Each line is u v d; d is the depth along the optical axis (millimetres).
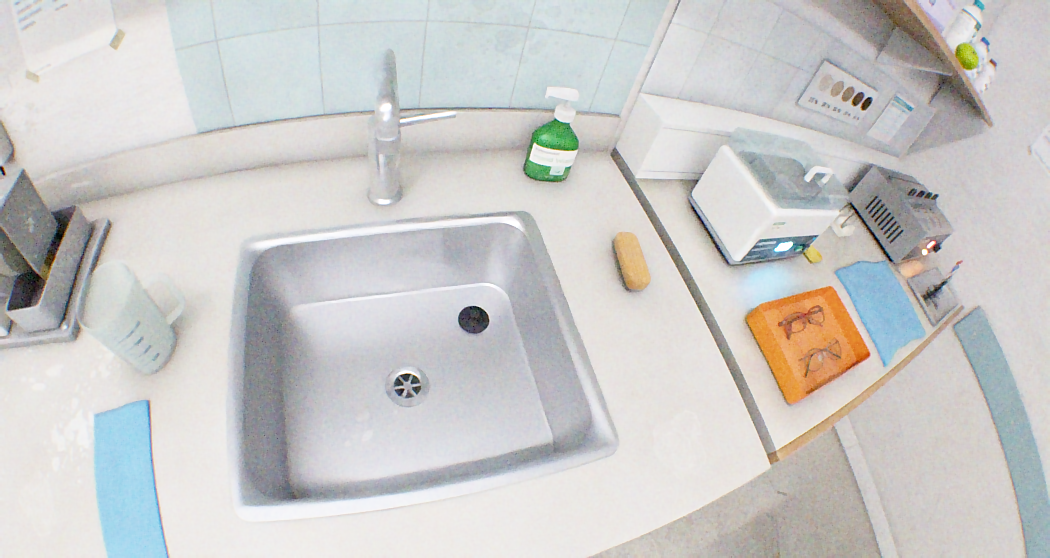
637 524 395
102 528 214
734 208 627
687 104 721
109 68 310
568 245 610
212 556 263
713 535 1215
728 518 1262
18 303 251
